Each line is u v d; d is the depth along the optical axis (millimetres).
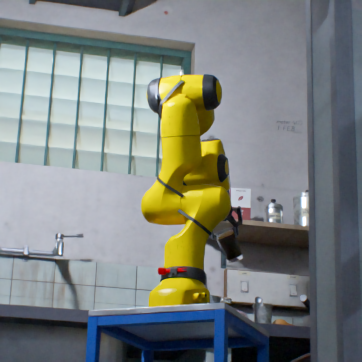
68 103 3916
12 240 3551
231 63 3983
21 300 3474
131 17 3956
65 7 3908
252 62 4006
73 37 3961
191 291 2572
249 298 3618
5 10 3848
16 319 2927
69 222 3619
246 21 4064
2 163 3639
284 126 3939
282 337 3062
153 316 2470
